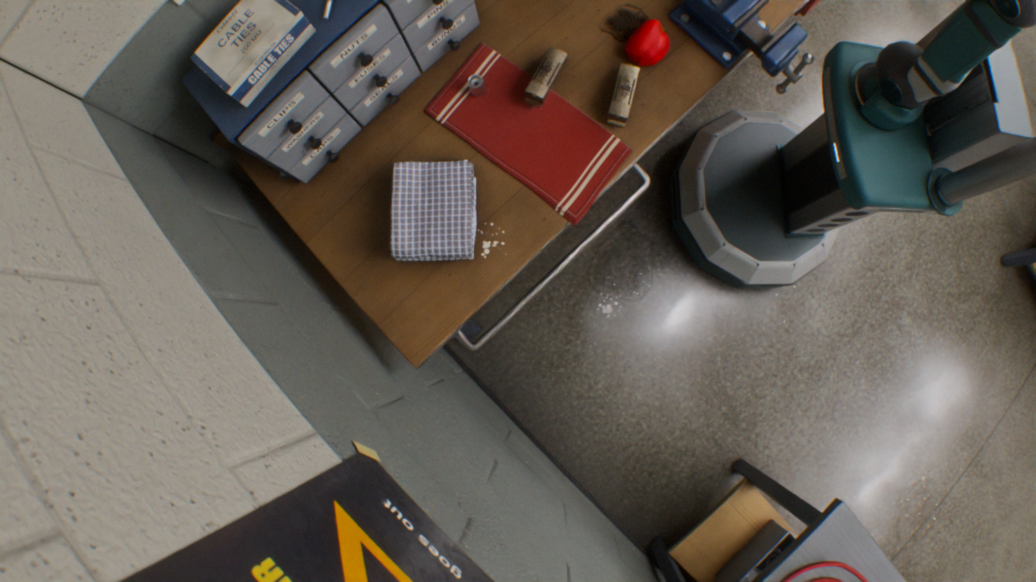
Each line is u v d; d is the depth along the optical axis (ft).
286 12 2.654
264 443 1.885
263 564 1.361
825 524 3.816
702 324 6.531
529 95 3.640
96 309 1.537
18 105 1.793
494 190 3.766
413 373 4.432
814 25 6.593
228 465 1.614
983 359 6.218
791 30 3.269
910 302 6.349
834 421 6.358
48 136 1.913
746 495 5.765
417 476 2.841
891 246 6.401
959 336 6.267
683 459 6.471
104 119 2.640
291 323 3.037
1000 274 6.246
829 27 6.578
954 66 2.160
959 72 2.161
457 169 3.589
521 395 6.630
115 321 1.594
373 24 2.930
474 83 3.700
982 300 6.257
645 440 6.512
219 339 2.171
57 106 2.167
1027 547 5.960
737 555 5.674
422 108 3.826
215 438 1.646
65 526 0.891
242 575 1.256
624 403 6.549
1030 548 5.952
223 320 2.331
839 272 6.440
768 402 6.432
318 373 2.825
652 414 6.522
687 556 5.774
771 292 6.491
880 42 6.517
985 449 6.145
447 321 3.746
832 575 3.786
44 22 1.920
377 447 2.719
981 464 6.139
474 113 3.791
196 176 3.456
